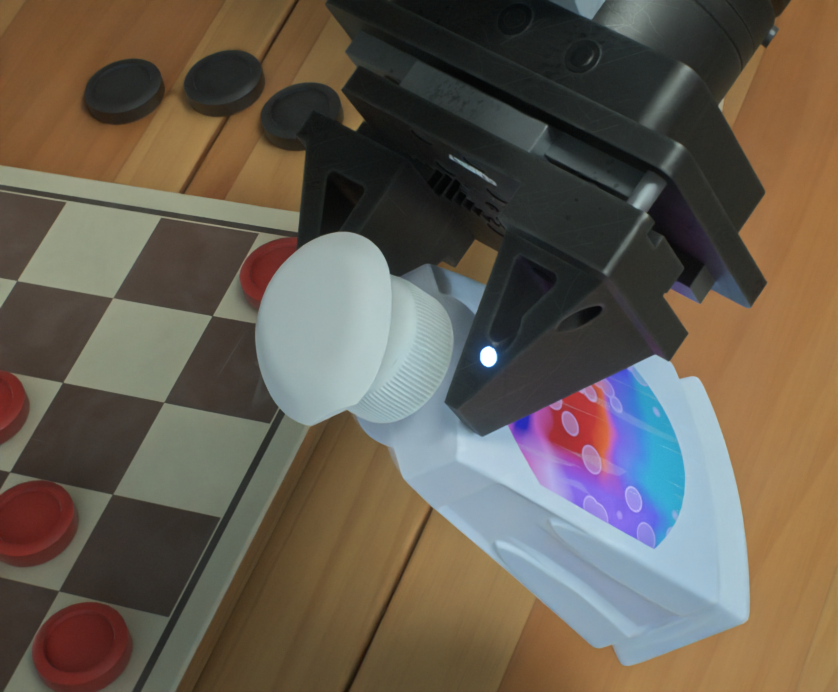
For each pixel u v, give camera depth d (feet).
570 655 2.518
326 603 2.620
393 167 1.911
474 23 1.850
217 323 2.873
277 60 3.231
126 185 3.064
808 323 2.758
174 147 3.153
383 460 2.739
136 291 2.933
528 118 1.789
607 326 1.775
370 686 2.538
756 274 1.879
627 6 1.826
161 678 2.545
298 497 2.726
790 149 2.946
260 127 3.148
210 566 2.632
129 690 2.542
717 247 1.814
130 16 3.350
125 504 2.713
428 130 1.809
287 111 3.125
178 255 2.961
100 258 2.983
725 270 1.849
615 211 1.718
